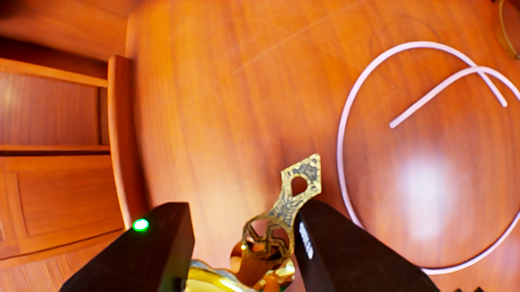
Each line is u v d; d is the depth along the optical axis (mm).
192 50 168
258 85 145
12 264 394
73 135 1279
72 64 252
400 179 109
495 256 69
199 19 167
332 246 66
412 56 106
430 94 99
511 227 64
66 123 1229
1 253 314
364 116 119
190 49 169
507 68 72
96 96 1539
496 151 79
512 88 69
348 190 121
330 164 126
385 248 61
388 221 110
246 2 150
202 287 100
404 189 107
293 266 131
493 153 81
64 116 1218
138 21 204
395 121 108
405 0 105
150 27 194
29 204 549
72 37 215
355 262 57
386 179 112
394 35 110
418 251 100
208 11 164
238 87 150
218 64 157
